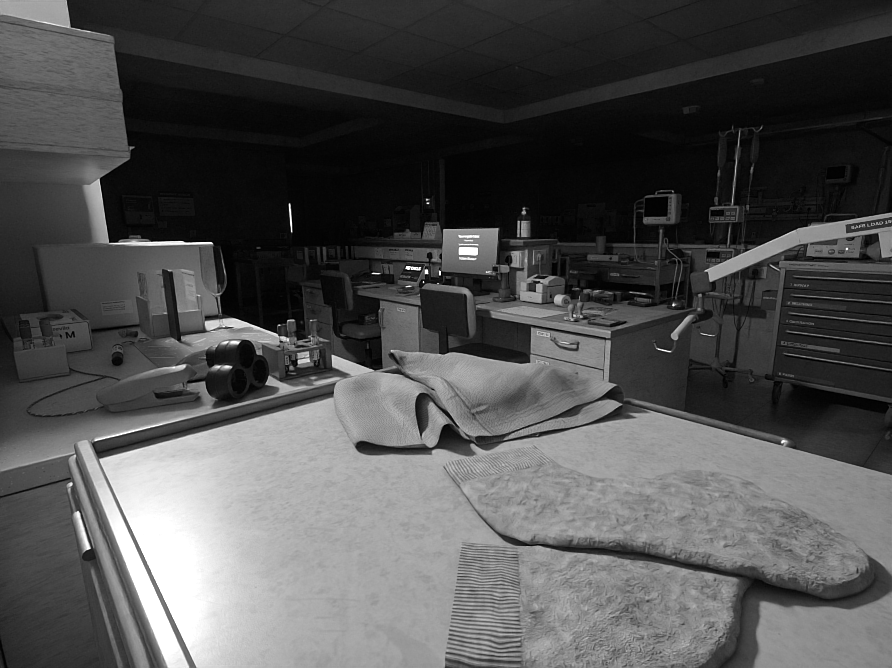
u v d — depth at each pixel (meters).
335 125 6.648
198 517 0.326
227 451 0.424
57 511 0.580
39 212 1.647
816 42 3.646
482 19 3.356
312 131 7.060
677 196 3.865
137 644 0.227
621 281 3.922
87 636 0.620
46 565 0.581
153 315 1.192
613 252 4.588
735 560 0.258
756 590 0.254
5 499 0.547
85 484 0.371
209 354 0.768
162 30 3.462
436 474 0.379
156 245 1.358
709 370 3.981
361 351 4.111
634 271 3.827
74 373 0.915
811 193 7.182
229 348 0.752
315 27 3.449
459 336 2.504
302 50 3.883
